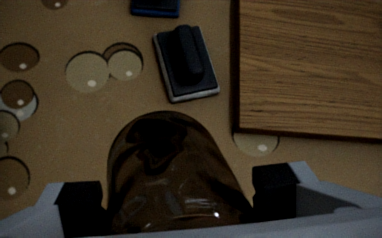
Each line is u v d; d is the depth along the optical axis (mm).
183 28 521
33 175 495
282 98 535
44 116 517
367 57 568
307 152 540
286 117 528
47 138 510
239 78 538
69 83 533
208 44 570
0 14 552
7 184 488
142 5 558
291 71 548
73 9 565
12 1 560
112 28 562
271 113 527
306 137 542
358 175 538
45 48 544
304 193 108
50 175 497
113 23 565
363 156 547
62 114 521
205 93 537
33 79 530
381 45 577
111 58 549
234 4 593
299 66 551
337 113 537
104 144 515
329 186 106
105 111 528
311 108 535
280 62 550
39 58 539
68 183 123
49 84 530
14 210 480
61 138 512
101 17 565
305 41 564
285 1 579
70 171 501
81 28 558
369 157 547
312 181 111
